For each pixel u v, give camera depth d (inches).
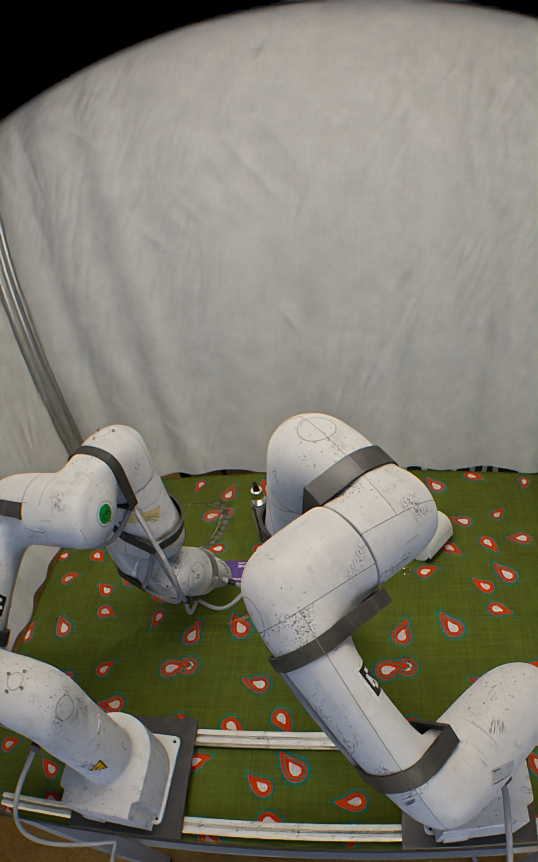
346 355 32.04
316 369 33.02
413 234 24.91
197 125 17.54
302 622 12.55
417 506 14.39
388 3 9.09
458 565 34.52
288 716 28.15
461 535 36.18
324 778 26.07
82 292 26.03
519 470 40.48
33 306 25.93
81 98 12.66
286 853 44.10
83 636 31.28
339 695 12.93
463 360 32.27
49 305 26.36
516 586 33.45
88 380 32.39
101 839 36.80
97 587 33.74
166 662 30.15
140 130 17.05
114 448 18.17
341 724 13.44
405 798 13.96
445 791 13.71
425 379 33.79
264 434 37.43
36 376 29.53
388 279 27.21
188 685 29.24
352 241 25.28
